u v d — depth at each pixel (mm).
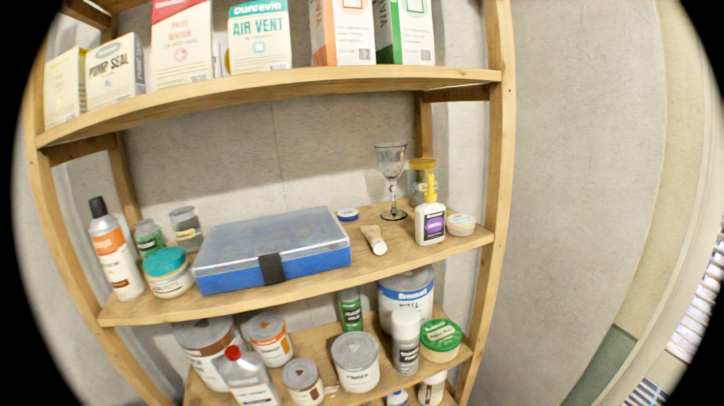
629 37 332
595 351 500
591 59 444
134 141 500
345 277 423
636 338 398
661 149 332
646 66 318
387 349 685
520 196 757
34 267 247
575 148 549
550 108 596
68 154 273
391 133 742
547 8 505
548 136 622
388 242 526
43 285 265
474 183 902
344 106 675
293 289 397
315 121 660
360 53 364
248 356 465
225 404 488
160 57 274
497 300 913
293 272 418
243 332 739
